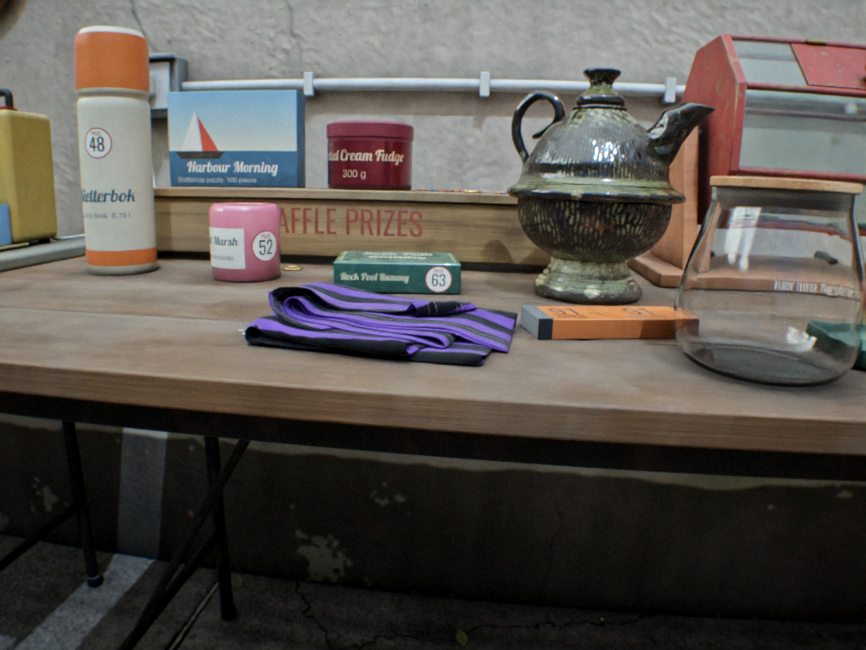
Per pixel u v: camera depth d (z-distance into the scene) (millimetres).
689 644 1089
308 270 740
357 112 1040
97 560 1277
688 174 720
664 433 312
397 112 1032
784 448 306
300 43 1024
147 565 1274
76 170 1126
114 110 629
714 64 704
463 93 1012
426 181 1053
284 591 1220
